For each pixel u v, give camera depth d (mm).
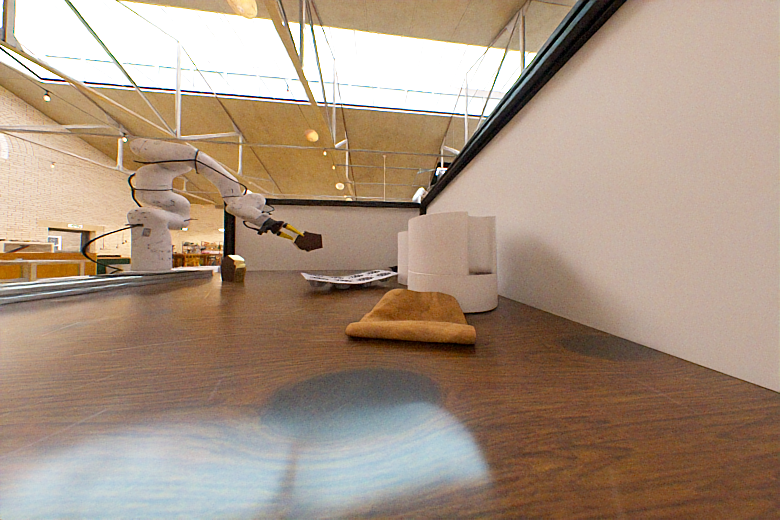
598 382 152
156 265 679
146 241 663
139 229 655
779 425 114
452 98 6999
